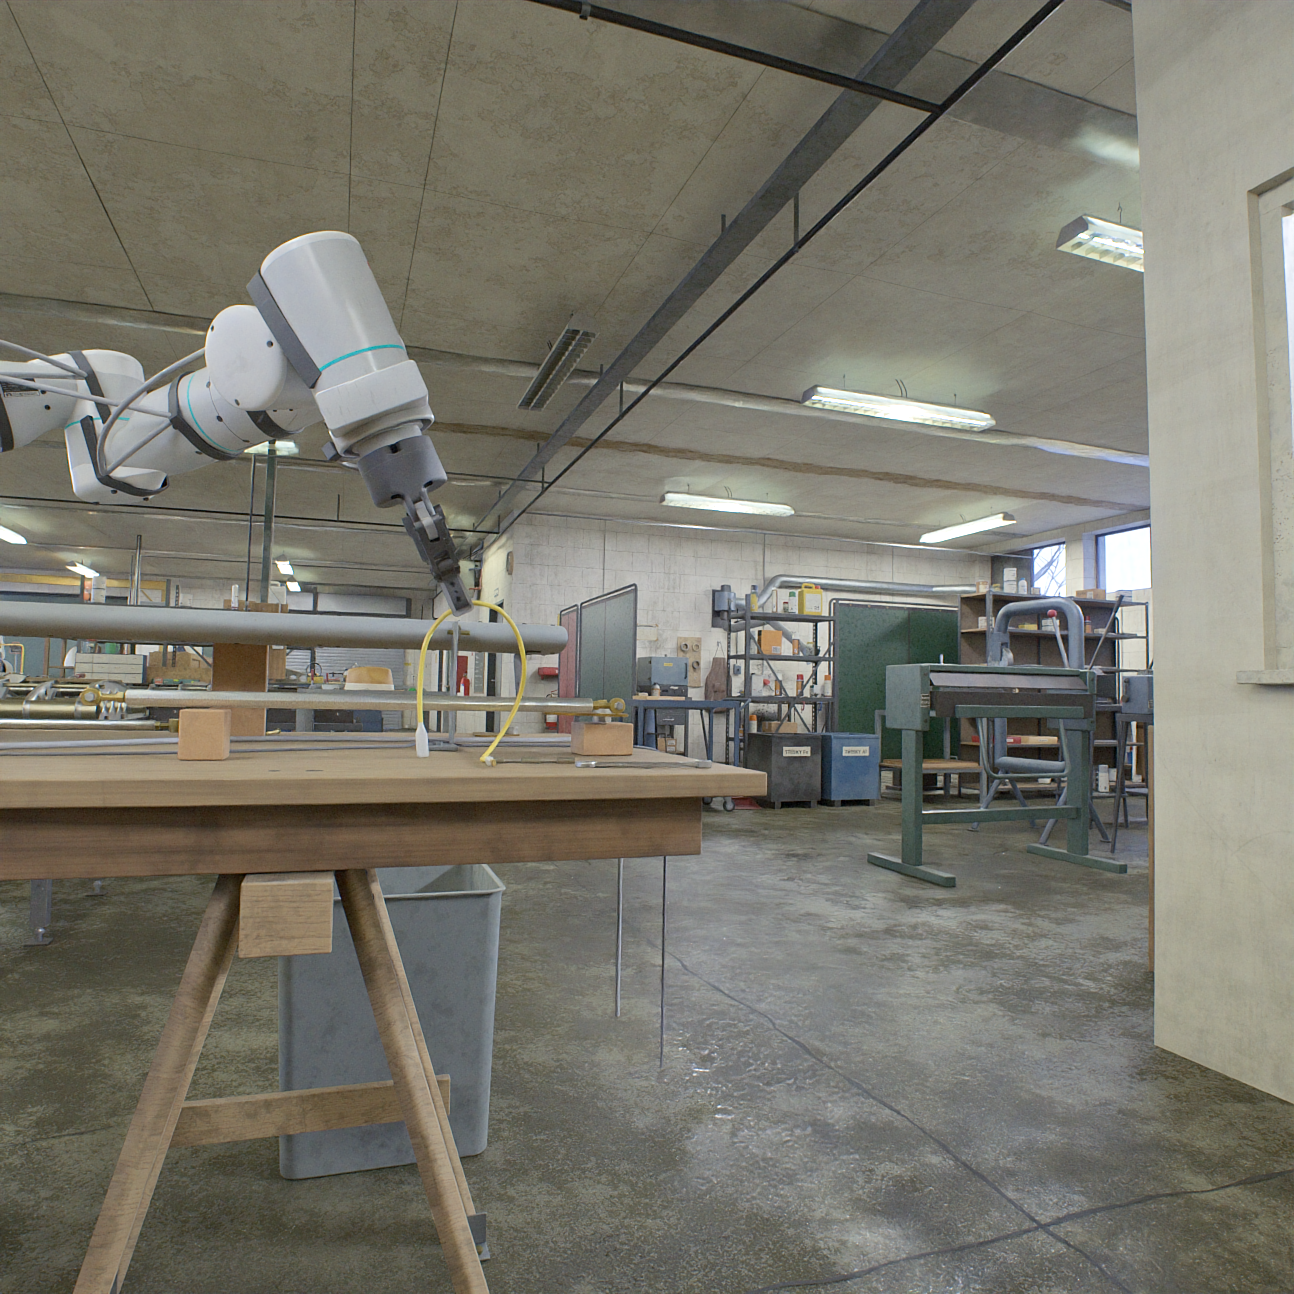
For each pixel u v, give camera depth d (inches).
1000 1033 89.85
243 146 145.99
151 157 148.93
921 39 108.53
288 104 135.36
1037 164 147.45
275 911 27.31
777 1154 65.24
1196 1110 72.41
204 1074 76.28
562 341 206.86
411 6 115.42
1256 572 79.00
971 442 310.56
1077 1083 77.86
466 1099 63.90
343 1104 53.33
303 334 31.62
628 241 177.01
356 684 140.53
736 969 110.47
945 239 172.85
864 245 176.32
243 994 96.92
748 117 137.59
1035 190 154.88
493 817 30.87
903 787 174.78
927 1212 57.75
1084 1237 54.85
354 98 134.32
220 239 176.92
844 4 113.79
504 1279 50.29
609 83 129.87
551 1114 70.97
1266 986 76.37
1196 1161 64.11
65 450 340.21
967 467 342.02
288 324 31.81
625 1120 70.22
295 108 136.38
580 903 144.08
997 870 177.75
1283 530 78.27
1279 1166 63.18
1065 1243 54.17
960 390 257.14
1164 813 87.17
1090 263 180.31
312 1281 49.50
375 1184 59.91
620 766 33.71
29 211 165.72
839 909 143.02
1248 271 80.38
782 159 148.25
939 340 221.99
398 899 62.63
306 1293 48.44
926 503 408.88
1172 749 86.63
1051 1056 83.94
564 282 194.55
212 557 621.03
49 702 113.04
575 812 31.85
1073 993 102.45
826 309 206.55
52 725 49.43
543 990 101.17
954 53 121.98
